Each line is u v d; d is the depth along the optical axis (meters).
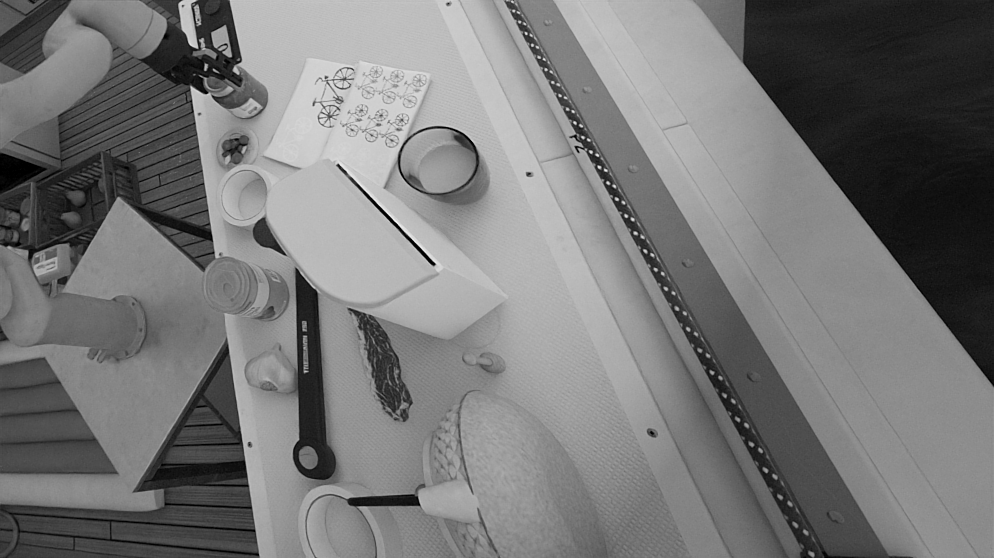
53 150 2.627
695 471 0.535
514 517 0.457
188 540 1.625
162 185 2.168
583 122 0.665
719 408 0.520
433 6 0.824
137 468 1.056
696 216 0.574
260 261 0.869
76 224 2.360
